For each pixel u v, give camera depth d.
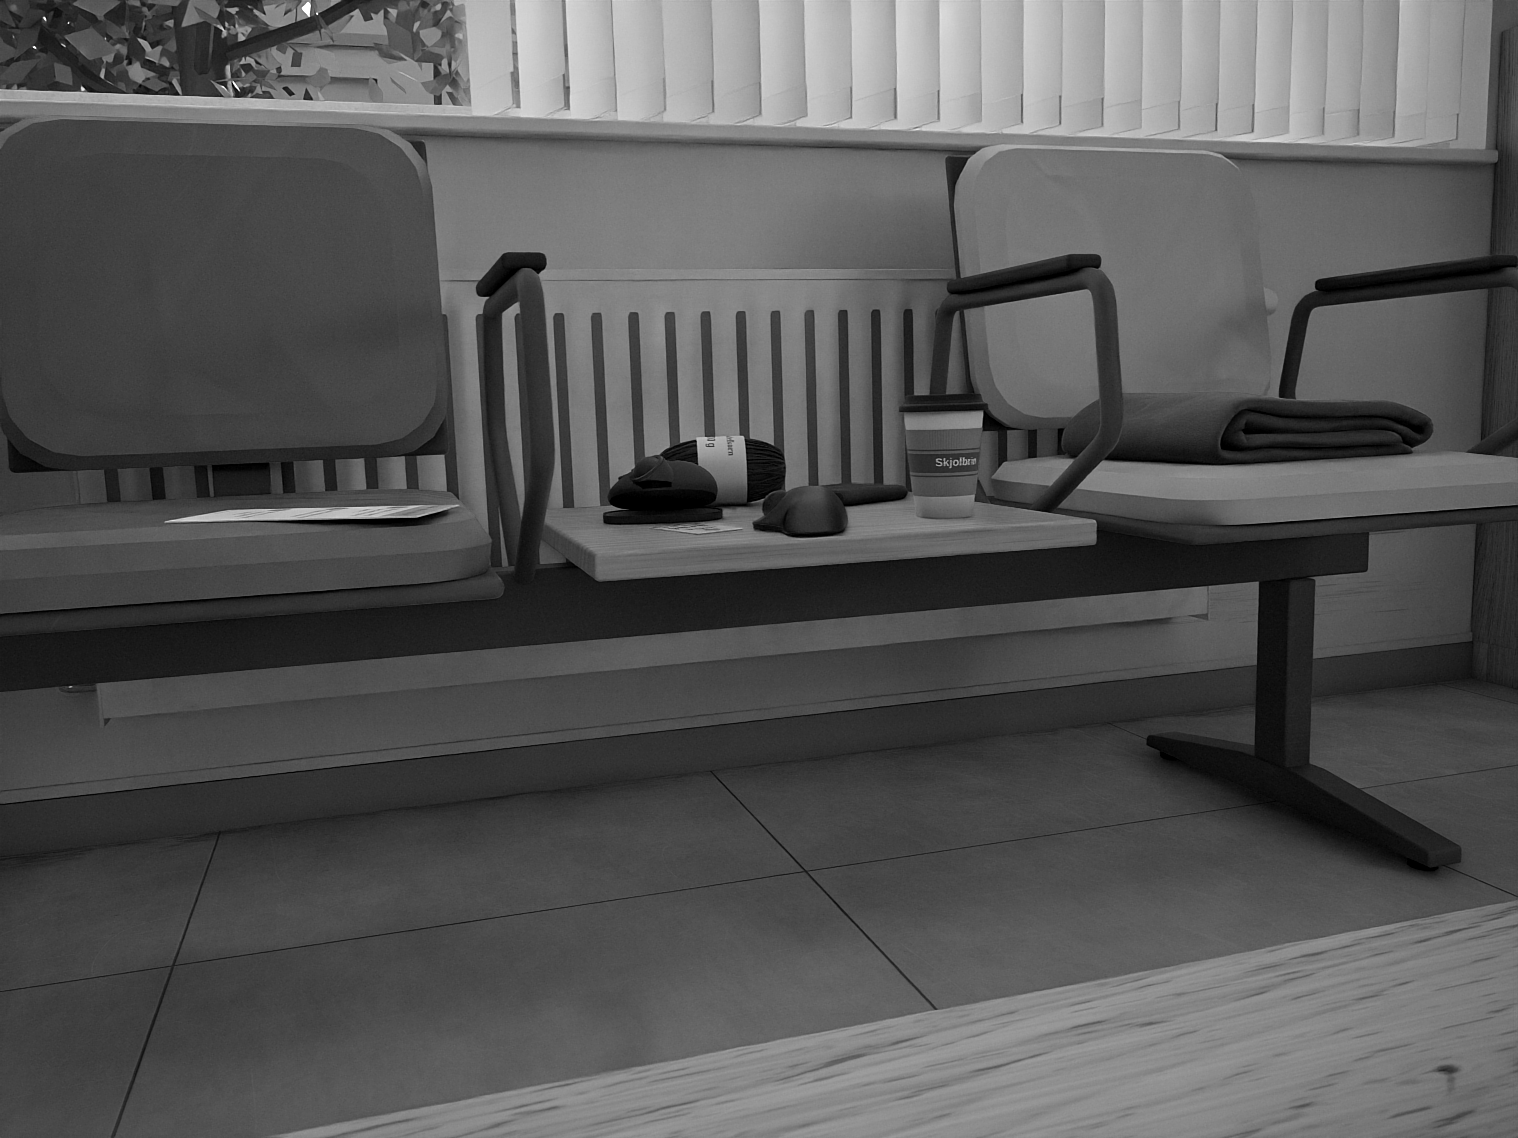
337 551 0.953
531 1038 1.077
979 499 1.486
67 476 1.541
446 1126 0.204
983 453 1.823
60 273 1.276
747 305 1.692
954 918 1.293
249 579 0.936
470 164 1.635
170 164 1.313
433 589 0.981
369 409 1.355
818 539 1.109
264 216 1.336
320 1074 1.029
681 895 1.376
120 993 1.185
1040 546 1.175
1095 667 2.016
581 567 1.124
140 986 1.199
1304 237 2.030
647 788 1.760
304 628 1.208
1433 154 2.048
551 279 1.606
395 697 1.693
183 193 1.314
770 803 1.678
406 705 1.699
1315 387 2.073
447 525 0.993
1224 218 1.688
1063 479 1.291
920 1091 0.209
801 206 1.774
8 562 0.891
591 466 1.654
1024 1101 0.206
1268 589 1.573
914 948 1.227
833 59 1.809
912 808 1.639
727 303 1.680
